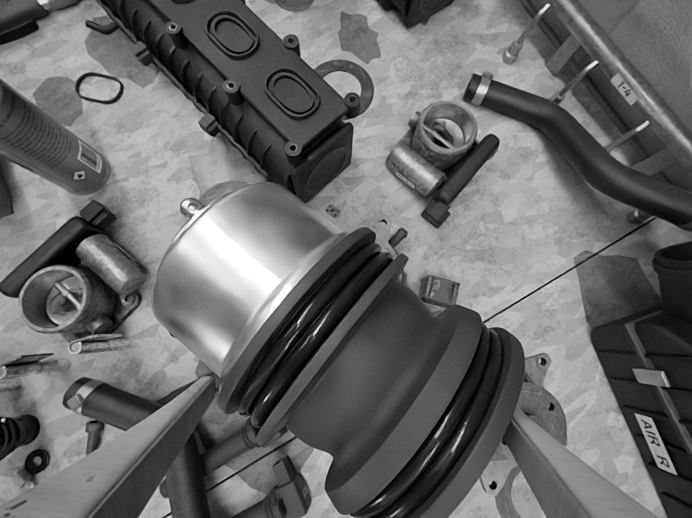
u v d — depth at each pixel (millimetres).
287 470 373
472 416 94
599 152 393
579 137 417
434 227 460
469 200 470
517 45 487
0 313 419
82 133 469
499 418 92
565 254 459
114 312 413
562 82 513
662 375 337
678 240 469
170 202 454
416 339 112
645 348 359
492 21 530
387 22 523
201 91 406
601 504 70
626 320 398
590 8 484
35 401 401
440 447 92
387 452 92
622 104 508
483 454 88
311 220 126
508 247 458
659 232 470
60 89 481
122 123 474
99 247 392
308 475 395
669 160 436
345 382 102
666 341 334
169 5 381
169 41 403
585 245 463
